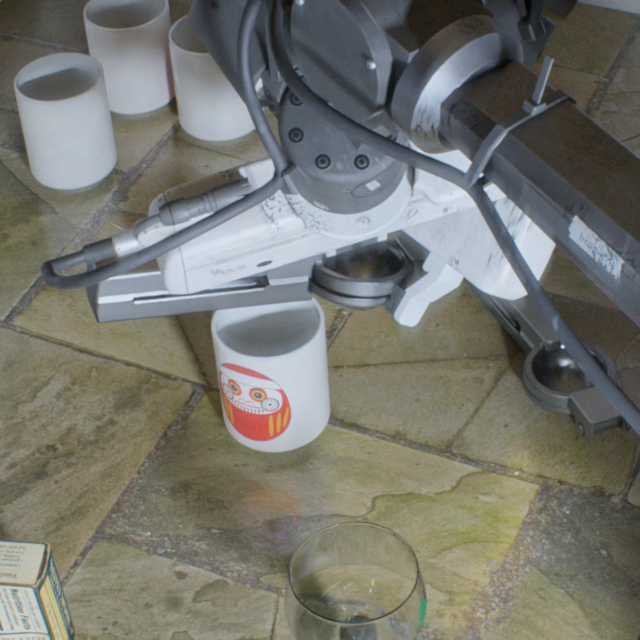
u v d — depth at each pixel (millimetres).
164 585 1028
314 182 681
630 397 1131
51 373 1182
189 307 913
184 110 1367
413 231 914
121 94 1397
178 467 1105
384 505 1070
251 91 659
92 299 890
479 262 880
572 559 1025
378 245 968
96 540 1059
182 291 797
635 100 1405
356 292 923
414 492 1077
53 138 1298
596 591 1005
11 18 1569
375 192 697
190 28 1370
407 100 588
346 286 922
